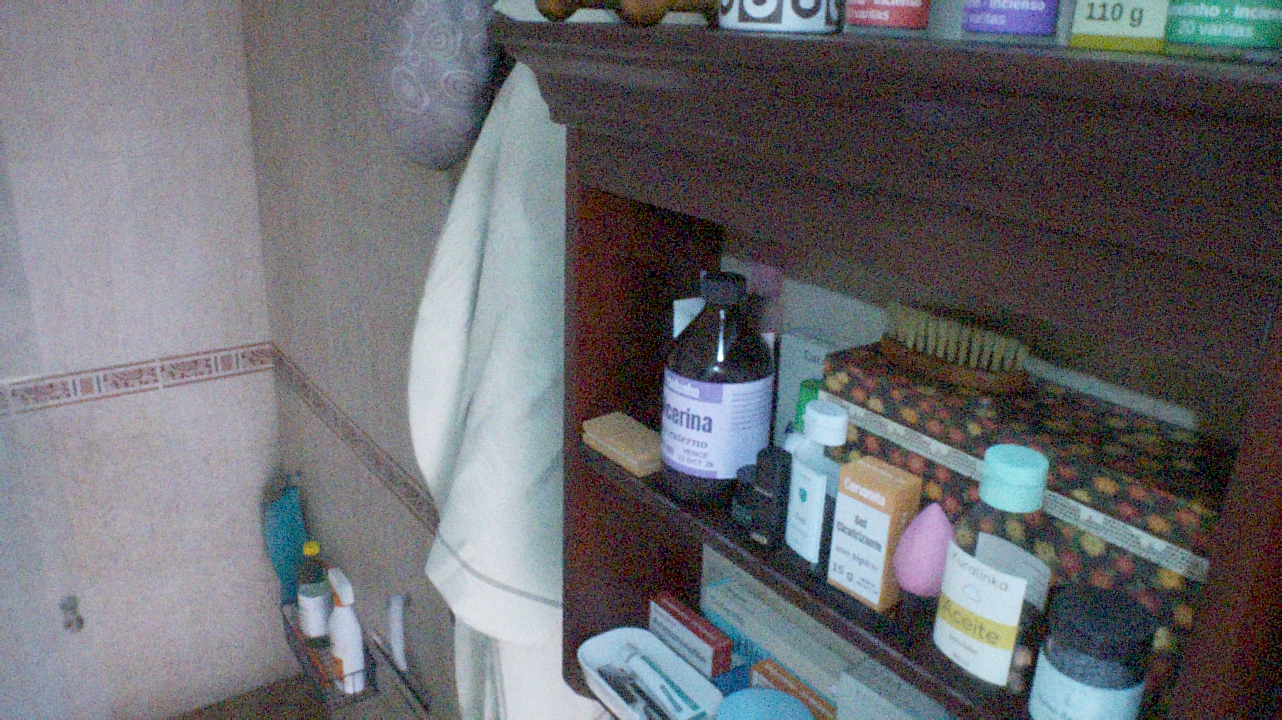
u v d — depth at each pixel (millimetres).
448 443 1116
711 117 628
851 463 645
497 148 1057
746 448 755
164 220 2130
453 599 1090
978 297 506
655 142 692
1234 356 405
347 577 2141
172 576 2372
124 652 2355
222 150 2158
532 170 987
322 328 1981
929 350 650
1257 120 345
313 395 2117
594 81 723
